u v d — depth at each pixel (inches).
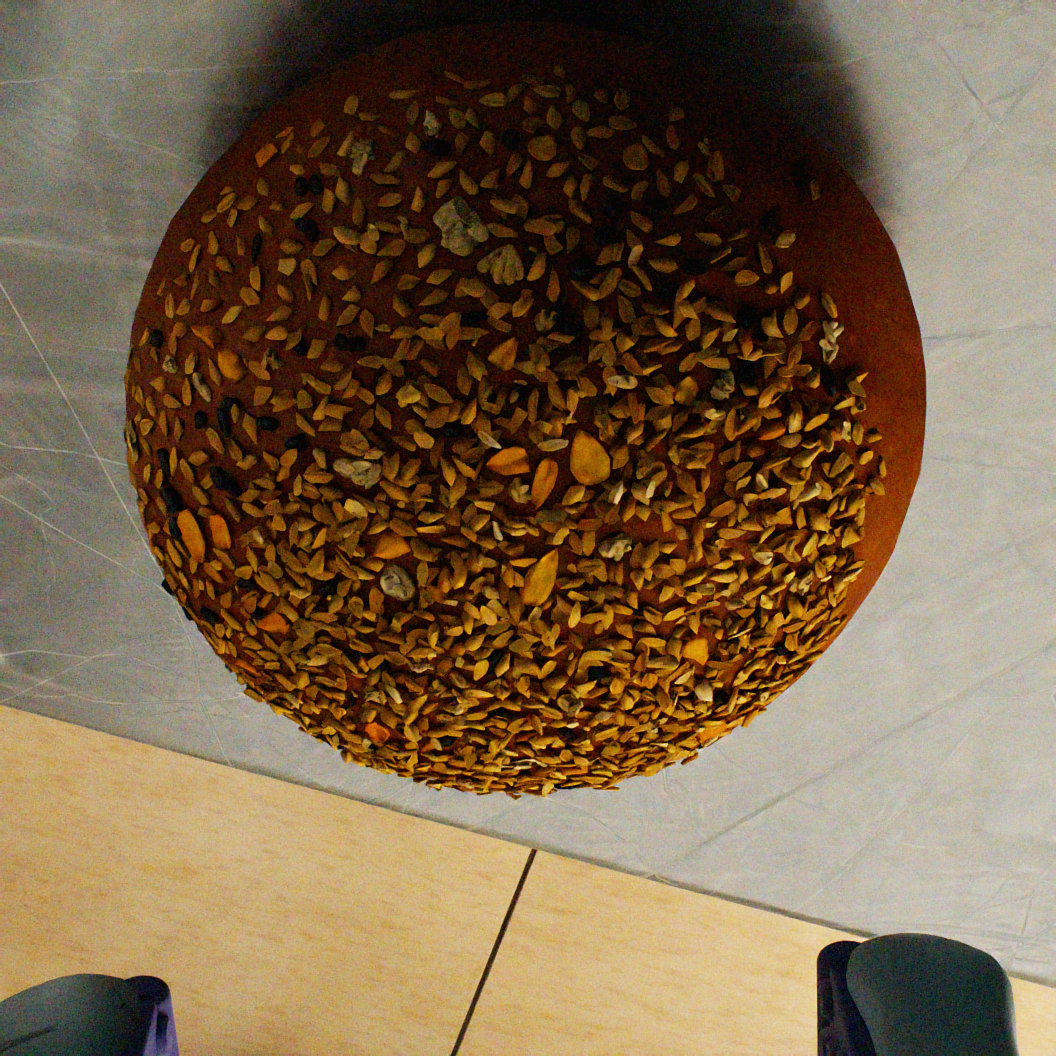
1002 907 14.61
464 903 63.19
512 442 10.46
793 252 10.69
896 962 7.09
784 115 11.21
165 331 11.00
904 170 12.26
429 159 10.47
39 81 12.24
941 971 7.06
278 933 64.00
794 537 10.89
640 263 10.40
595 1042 65.39
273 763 14.33
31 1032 7.04
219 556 11.07
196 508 11.07
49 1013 7.11
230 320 10.67
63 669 14.06
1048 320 12.64
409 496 10.57
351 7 11.97
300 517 10.71
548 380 10.37
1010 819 14.28
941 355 12.77
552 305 10.34
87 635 13.93
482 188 10.41
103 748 61.22
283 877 63.04
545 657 10.98
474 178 10.42
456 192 10.41
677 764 14.19
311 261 10.49
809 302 10.71
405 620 10.85
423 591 10.75
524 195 10.39
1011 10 11.82
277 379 10.59
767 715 13.99
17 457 13.36
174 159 12.42
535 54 10.78
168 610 13.82
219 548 11.02
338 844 62.41
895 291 11.22
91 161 12.45
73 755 61.38
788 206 10.75
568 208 10.39
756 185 10.69
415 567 10.76
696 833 14.44
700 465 10.55
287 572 10.94
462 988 64.66
